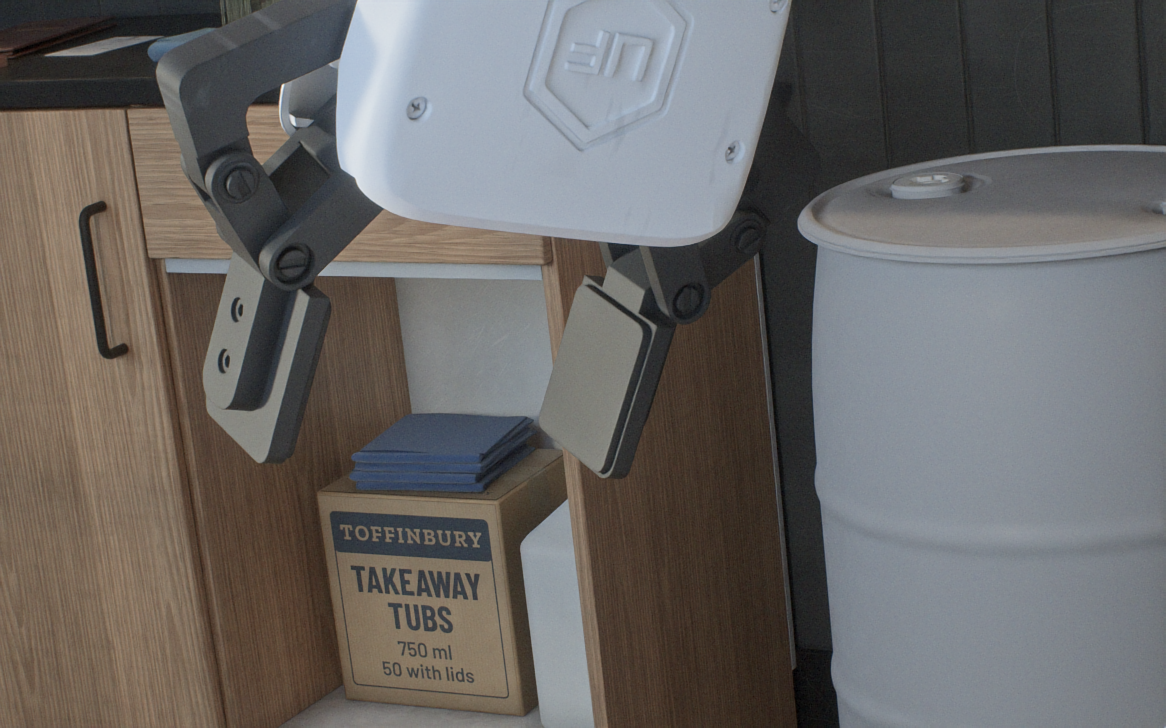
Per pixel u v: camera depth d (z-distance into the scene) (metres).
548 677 2.981
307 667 3.150
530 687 3.068
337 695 3.184
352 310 3.203
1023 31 2.818
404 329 3.294
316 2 0.551
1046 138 2.839
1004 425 2.400
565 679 2.968
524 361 3.219
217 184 0.549
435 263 2.716
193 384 2.944
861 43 2.913
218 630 3.004
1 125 2.929
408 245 2.703
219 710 3.024
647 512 2.828
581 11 0.556
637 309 0.623
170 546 2.979
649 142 0.578
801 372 3.066
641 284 0.623
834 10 2.918
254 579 3.054
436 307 3.261
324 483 3.167
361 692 3.150
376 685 3.137
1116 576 2.418
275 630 3.093
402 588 3.080
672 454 2.872
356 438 3.221
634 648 2.815
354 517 3.082
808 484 3.102
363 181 0.549
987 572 2.443
